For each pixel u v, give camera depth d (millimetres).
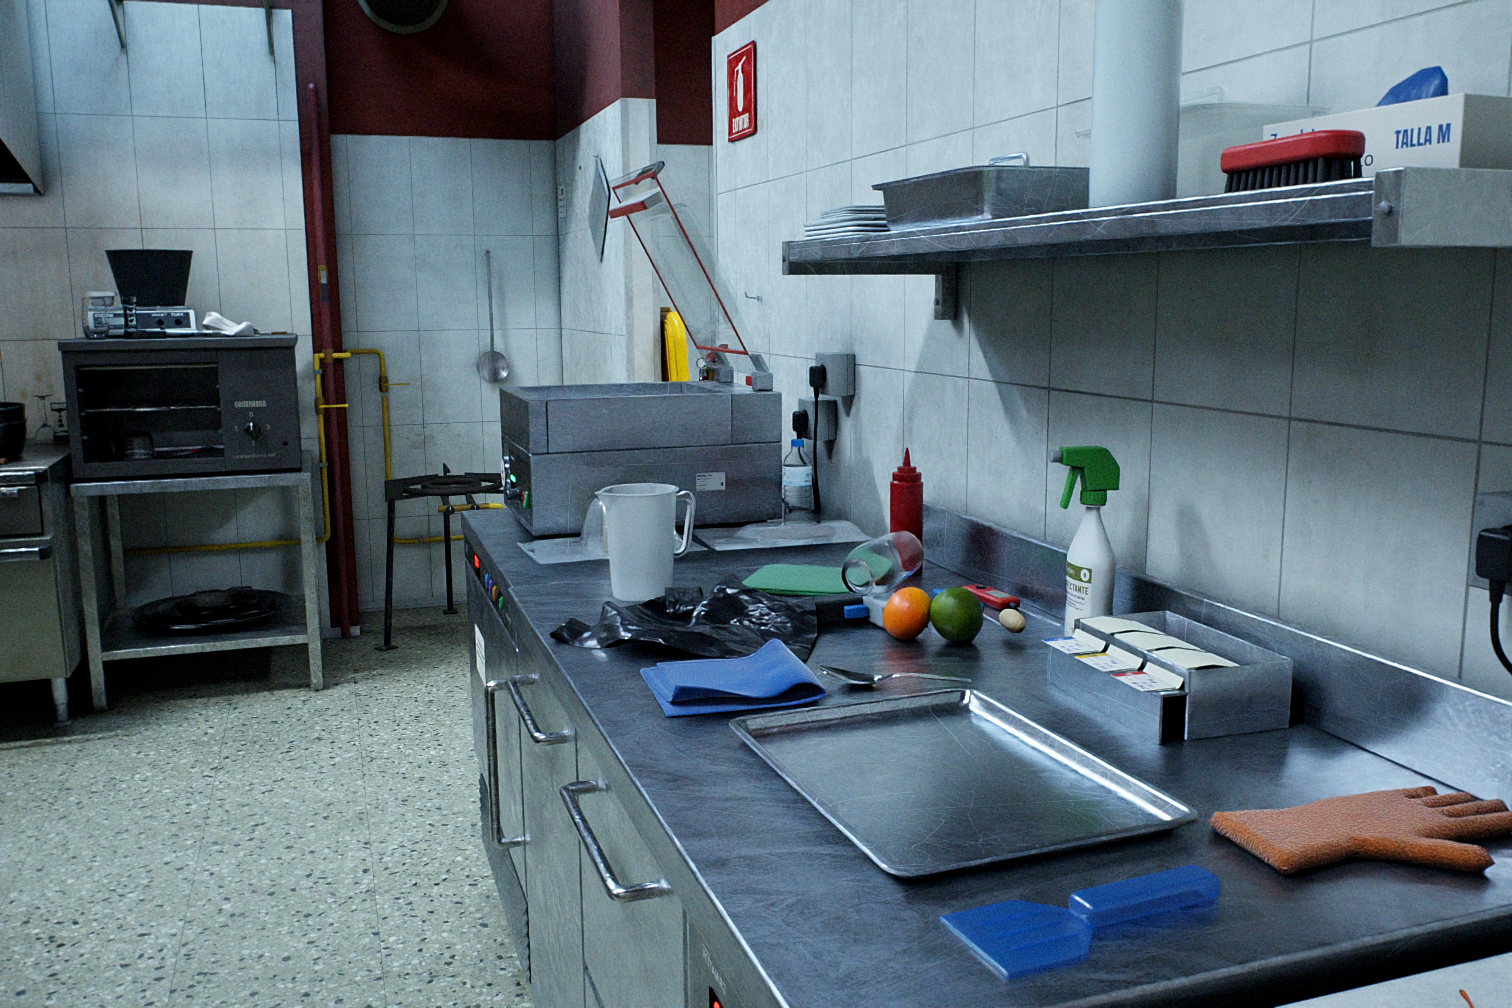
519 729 2108
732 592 1796
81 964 2607
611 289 4640
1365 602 1329
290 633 4408
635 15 4293
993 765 1258
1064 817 1132
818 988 858
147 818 3342
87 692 4420
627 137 4345
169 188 4701
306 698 4337
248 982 2536
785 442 2981
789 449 2958
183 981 2540
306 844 3177
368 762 3736
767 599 1781
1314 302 1371
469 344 5528
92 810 3396
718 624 1698
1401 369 1266
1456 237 898
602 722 1398
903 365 2352
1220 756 1280
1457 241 899
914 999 844
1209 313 1535
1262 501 1468
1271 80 1412
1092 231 1234
